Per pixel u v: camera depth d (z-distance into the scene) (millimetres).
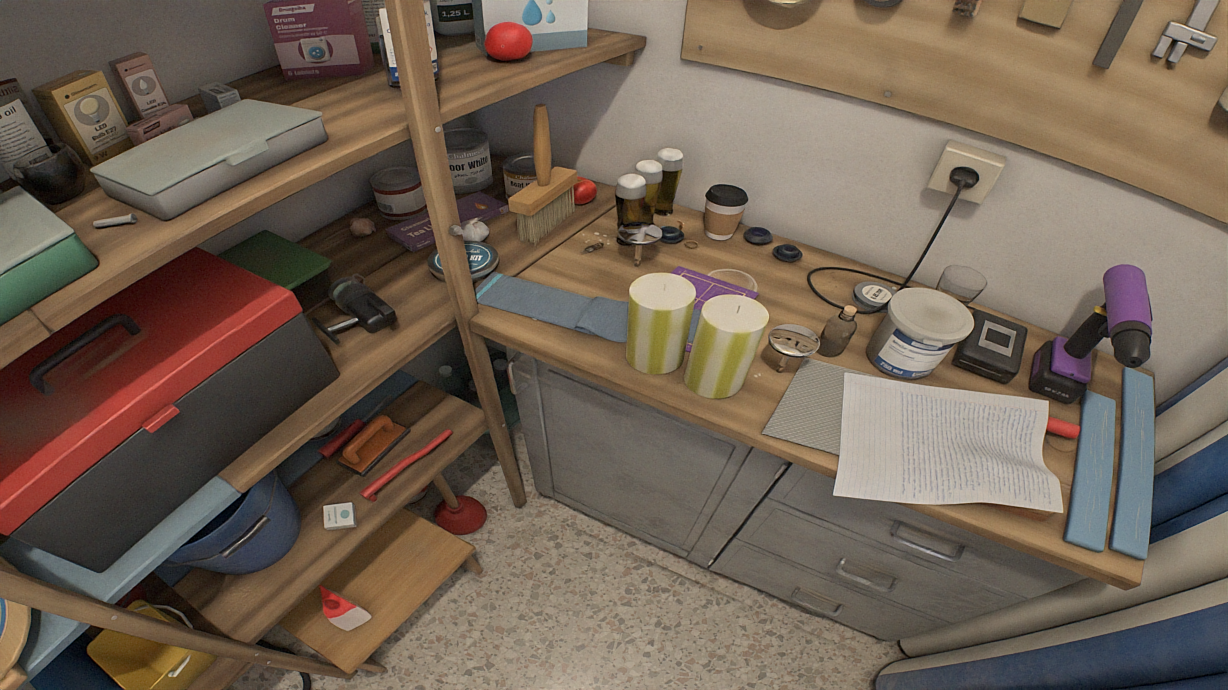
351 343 813
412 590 1116
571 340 831
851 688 1173
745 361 701
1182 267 685
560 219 1044
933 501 652
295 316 648
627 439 1000
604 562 1411
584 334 840
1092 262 764
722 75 846
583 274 935
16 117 437
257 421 668
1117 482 666
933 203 839
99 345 553
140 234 435
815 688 1176
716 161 982
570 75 976
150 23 567
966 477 658
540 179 926
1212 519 542
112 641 727
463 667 1198
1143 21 485
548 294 893
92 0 490
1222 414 668
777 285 933
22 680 418
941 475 674
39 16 452
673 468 1002
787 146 892
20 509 423
